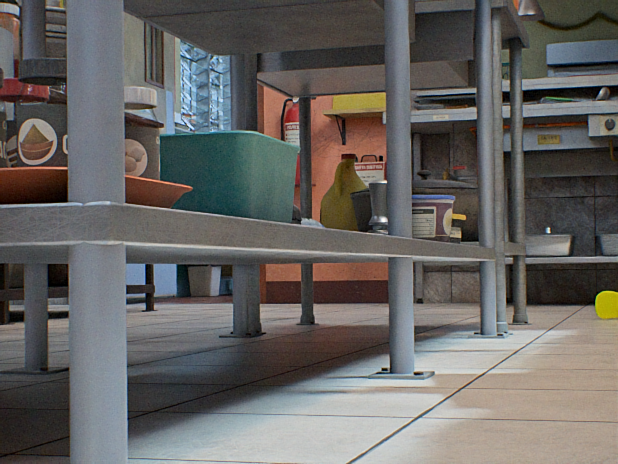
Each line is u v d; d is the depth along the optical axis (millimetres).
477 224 3117
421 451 1068
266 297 6040
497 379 1753
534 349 2389
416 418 1306
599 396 1504
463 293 5754
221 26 2612
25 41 1993
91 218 791
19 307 6000
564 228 5624
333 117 5881
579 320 3672
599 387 1616
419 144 5760
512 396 1517
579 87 5606
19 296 4021
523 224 3447
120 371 801
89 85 795
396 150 1806
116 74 805
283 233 1167
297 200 6003
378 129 5891
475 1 2841
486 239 2813
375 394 1564
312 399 1514
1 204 883
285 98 6032
